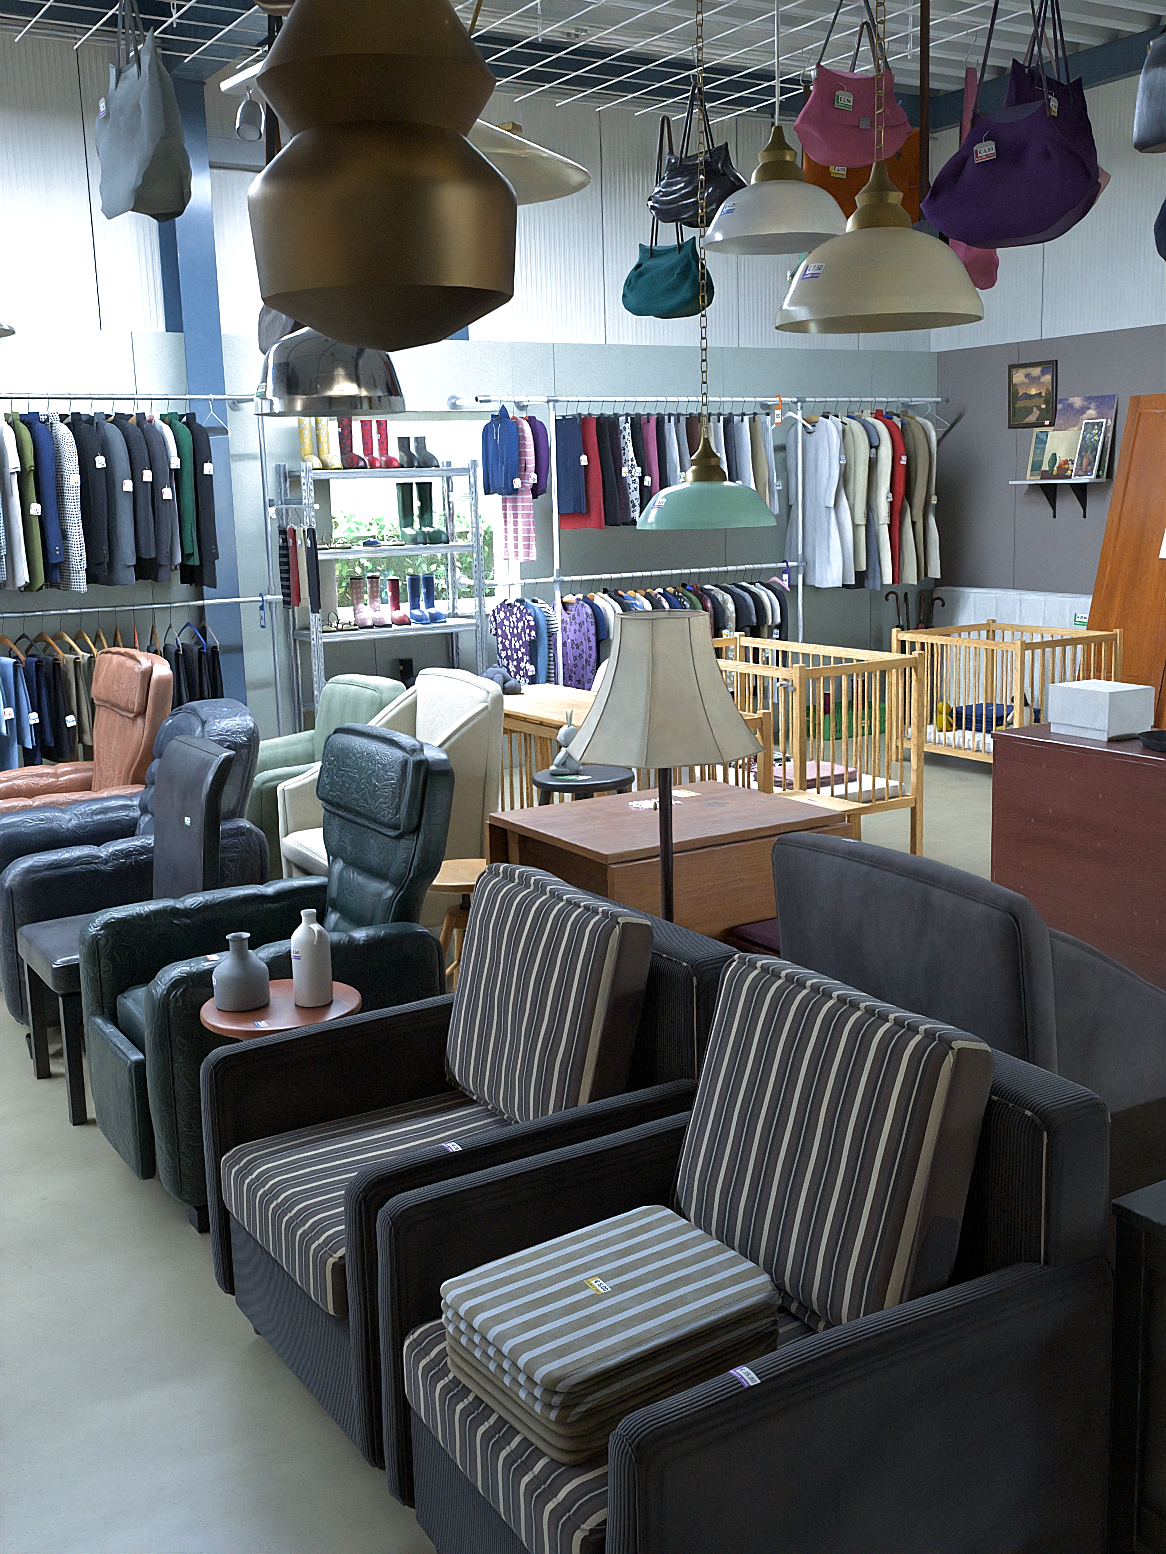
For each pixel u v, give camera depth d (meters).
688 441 9.125
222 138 7.958
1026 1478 2.116
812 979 2.399
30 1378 3.020
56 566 7.226
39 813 5.286
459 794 5.410
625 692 3.421
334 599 8.594
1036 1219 2.133
